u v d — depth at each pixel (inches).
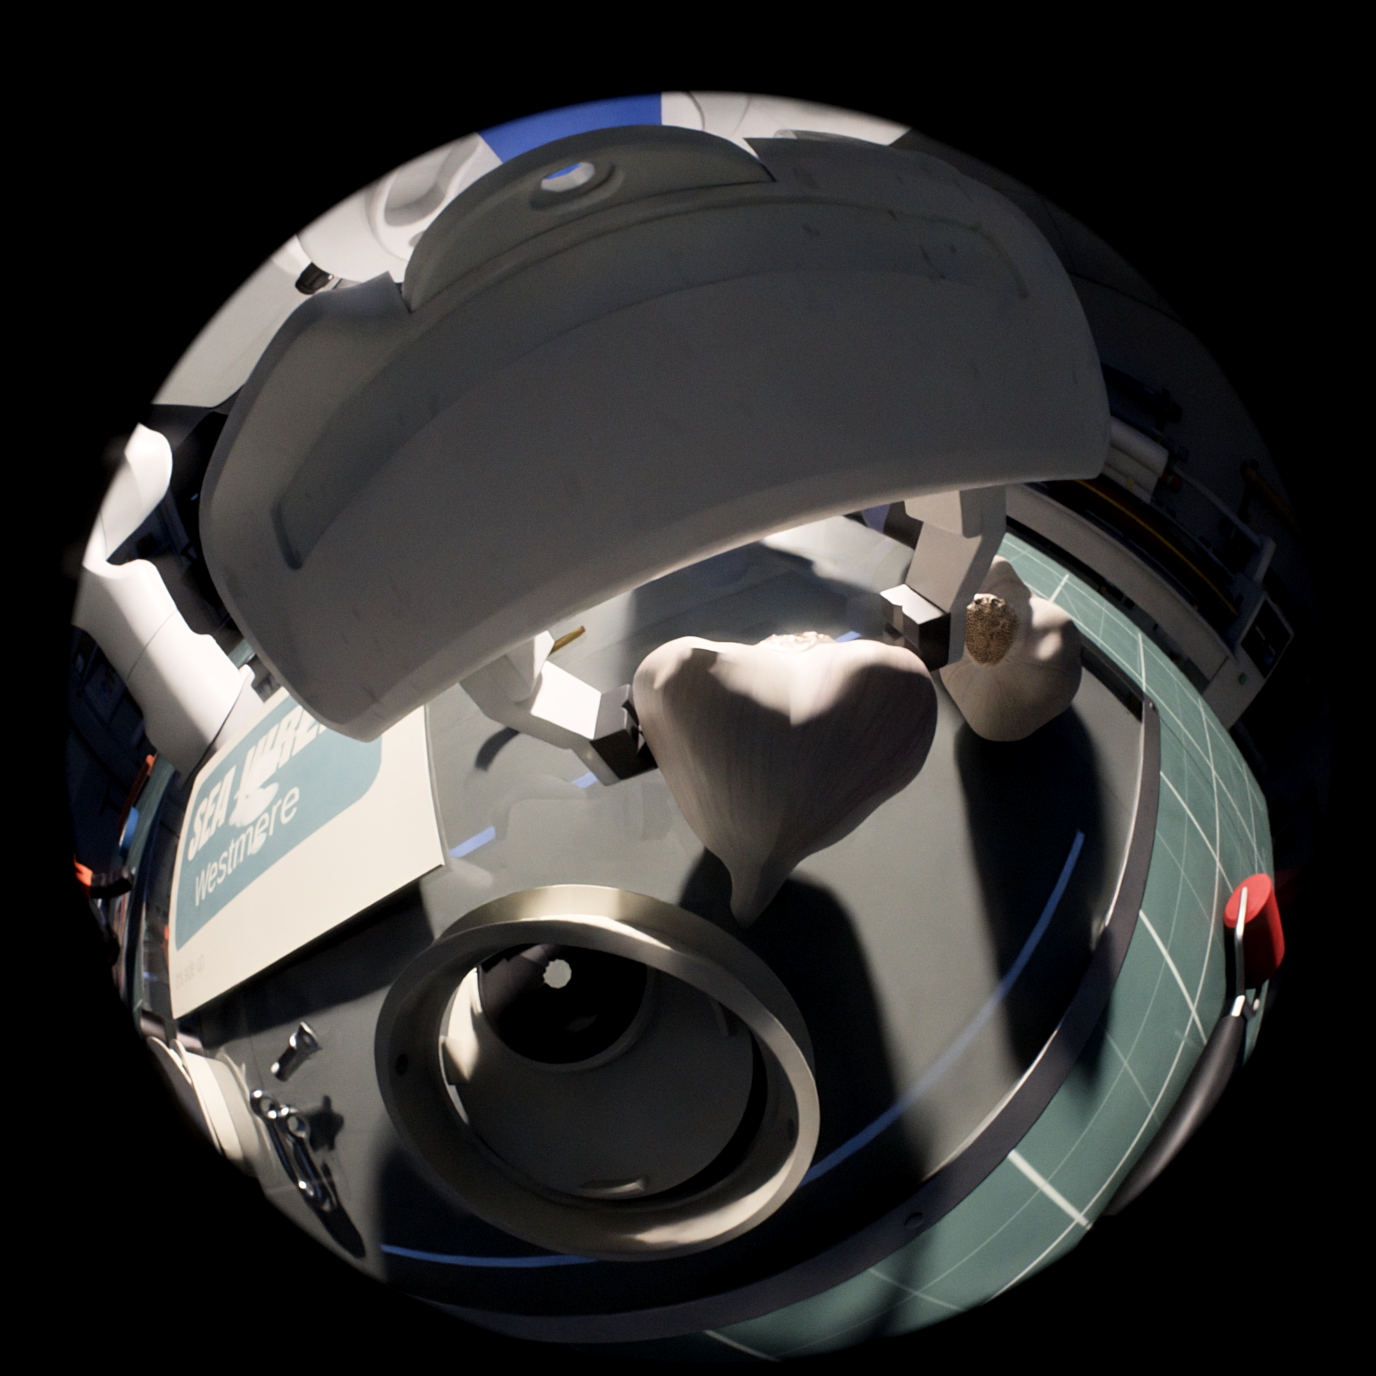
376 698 2.13
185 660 3.87
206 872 2.55
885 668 2.20
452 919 3.49
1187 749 3.52
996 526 2.01
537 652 2.91
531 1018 2.39
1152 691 4.80
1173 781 3.20
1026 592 3.45
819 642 2.90
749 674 2.40
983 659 3.72
